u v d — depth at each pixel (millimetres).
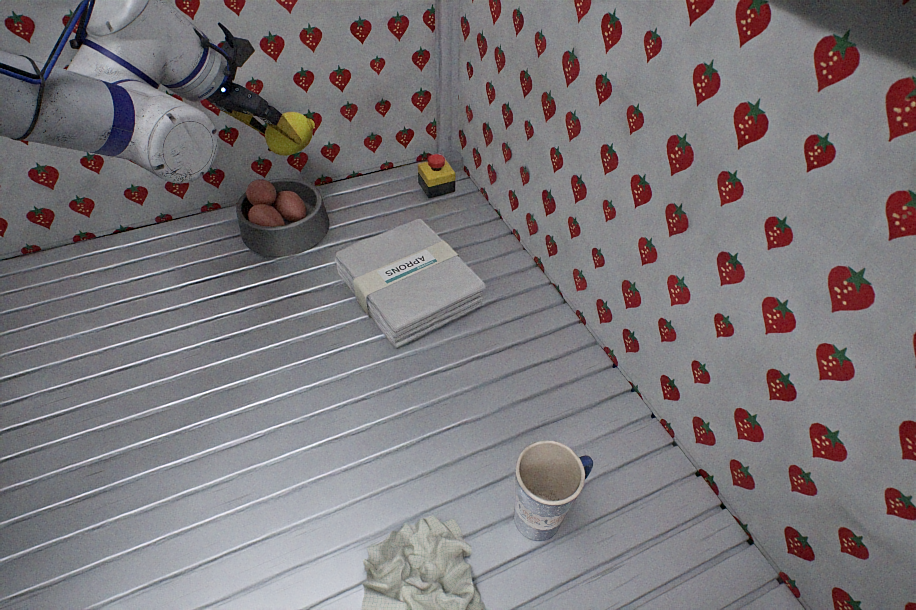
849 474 626
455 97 1311
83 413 932
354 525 816
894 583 614
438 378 991
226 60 897
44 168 1089
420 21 1197
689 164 710
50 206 1141
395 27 1184
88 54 758
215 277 1154
